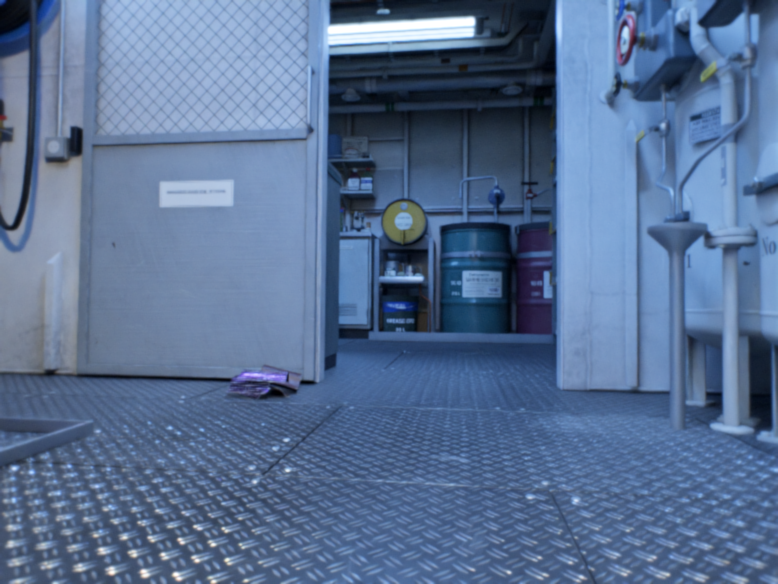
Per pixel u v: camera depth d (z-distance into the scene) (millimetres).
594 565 619
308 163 1981
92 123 2106
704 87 1464
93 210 2104
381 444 1140
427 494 844
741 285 1376
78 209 2150
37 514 750
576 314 1883
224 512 764
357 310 4427
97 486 865
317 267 2013
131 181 2086
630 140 1828
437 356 3056
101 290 2089
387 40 3531
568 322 1885
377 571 600
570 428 1305
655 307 1849
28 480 891
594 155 1891
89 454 1044
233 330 2013
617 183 1878
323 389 1853
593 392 1846
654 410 1539
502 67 3995
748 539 692
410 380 2091
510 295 4715
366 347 3626
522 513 771
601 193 1884
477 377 2195
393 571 600
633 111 1878
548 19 3462
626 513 775
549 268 4113
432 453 1076
